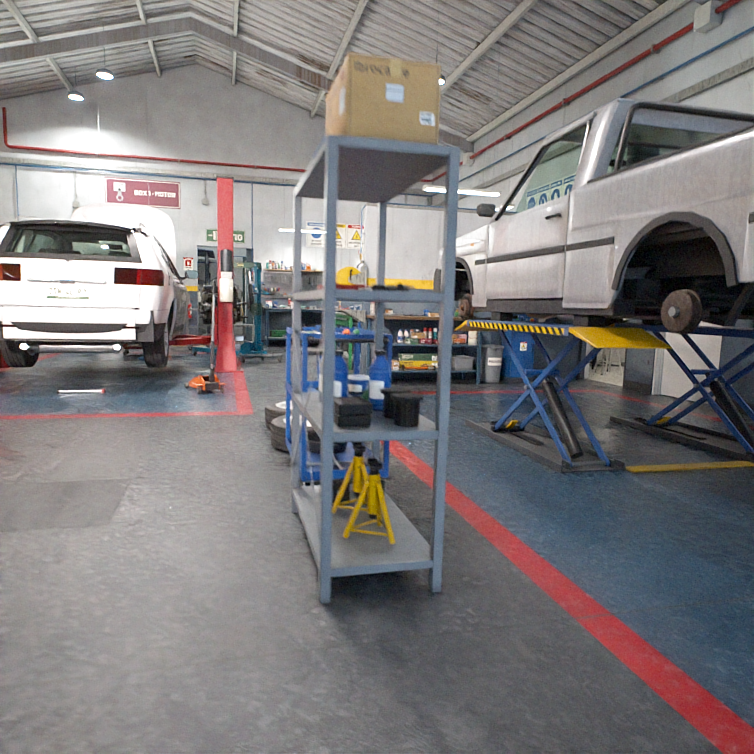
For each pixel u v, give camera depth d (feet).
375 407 7.428
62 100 40.472
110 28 34.240
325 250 5.799
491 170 37.133
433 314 25.171
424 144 5.900
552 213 12.507
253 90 43.386
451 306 6.193
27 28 31.248
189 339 25.829
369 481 6.992
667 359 22.879
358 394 8.611
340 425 6.376
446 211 6.081
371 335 9.508
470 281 16.659
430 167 6.498
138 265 19.832
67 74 38.589
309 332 9.571
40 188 40.855
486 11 26.004
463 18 27.038
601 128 11.408
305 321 46.596
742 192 7.913
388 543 6.973
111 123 41.394
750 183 7.784
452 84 33.605
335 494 8.227
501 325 13.905
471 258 16.692
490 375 25.715
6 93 39.189
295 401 8.470
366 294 5.959
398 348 25.820
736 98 19.309
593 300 11.141
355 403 6.410
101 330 19.527
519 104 32.955
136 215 29.307
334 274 5.846
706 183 8.492
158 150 42.361
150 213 29.527
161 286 20.409
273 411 14.660
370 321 25.180
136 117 41.729
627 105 11.302
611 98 25.556
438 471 6.411
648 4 22.487
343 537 7.119
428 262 25.633
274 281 45.594
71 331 19.315
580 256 11.523
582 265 11.458
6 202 40.465
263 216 44.748
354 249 46.788
